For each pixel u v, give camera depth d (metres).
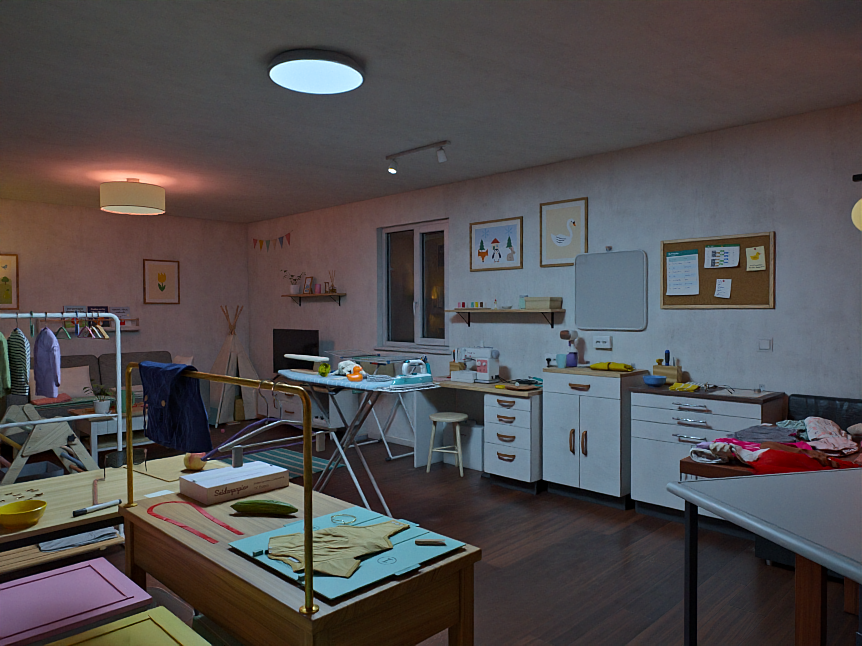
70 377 6.284
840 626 2.592
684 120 3.755
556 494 4.453
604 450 4.117
